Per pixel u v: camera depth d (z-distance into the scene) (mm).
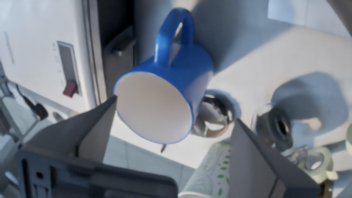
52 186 91
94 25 263
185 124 305
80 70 309
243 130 154
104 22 286
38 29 292
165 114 335
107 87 325
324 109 319
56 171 90
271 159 122
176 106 344
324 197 368
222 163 401
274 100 346
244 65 332
